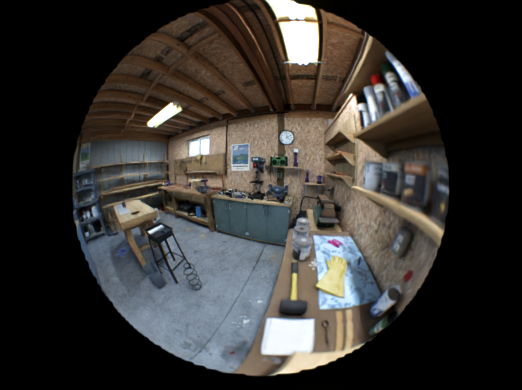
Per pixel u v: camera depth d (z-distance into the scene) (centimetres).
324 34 27.1
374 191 35.2
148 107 127.6
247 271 137.9
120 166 179.3
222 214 220.4
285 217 181.7
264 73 95.6
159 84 84.3
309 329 17.9
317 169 207.9
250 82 131.9
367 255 46.5
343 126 96.6
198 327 46.5
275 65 93.9
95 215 77.4
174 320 43.2
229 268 140.9
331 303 27.2
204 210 285.0
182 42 34.2
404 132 17.7
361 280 32.9
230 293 99.1
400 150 27.1
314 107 174.4
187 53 48.8
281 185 235.3
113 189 148.0
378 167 32.9
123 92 48.8
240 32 35.7
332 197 147.4
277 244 202.7
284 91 145.6
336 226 108.2
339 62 62.9
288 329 19.6
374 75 15.1
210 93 145.4
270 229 193.4
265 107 212.1
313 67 86.3
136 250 89.9
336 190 132.2
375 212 49.1
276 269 141.8
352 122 74.5
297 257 58.0
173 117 194.1
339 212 114.2
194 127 277.6
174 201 273.3
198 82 113.7
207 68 81.2
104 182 127.7
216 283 111.1
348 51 39.7
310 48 53.2
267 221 192.6
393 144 30.5
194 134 286.1
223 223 223.8
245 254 174.7
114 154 151.7
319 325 18.8
